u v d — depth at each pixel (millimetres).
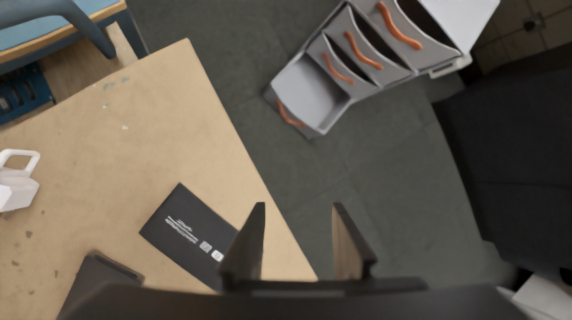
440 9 629
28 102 603
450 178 1579
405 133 1495
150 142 340
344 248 111
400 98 1493
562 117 875
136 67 336
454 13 643
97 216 319
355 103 1418
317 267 1345
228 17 1257
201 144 358
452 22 638
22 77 600
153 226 326
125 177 331
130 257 329
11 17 234
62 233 306
